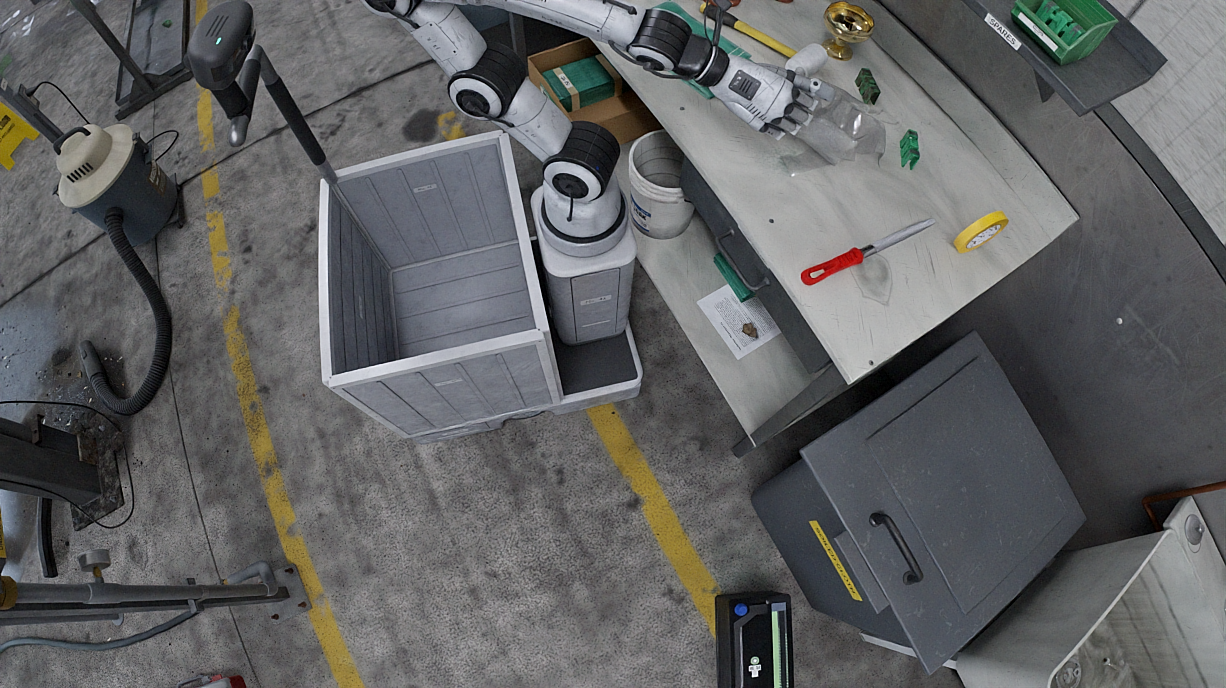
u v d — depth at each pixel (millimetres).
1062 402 1114
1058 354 1081
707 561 1575
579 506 1628
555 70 1856
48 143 2195
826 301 894
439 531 1583
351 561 1532
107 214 1583
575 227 1137
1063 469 1172
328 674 1394
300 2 2540
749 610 1365
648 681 1438
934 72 1058
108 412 1654
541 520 1608
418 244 1599
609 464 1677
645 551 1583
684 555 1581
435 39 797
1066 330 1035
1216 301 665
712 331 1591
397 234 1519
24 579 1376
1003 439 1030
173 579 1455
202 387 1713
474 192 1453
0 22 2803
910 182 1001
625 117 1704
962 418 1047
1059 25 586
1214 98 545
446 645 1456
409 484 1631
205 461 1616
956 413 1051
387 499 1611
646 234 1693
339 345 1134
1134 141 711
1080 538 1169
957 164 1029
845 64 1124
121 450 1604
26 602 554
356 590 1500
